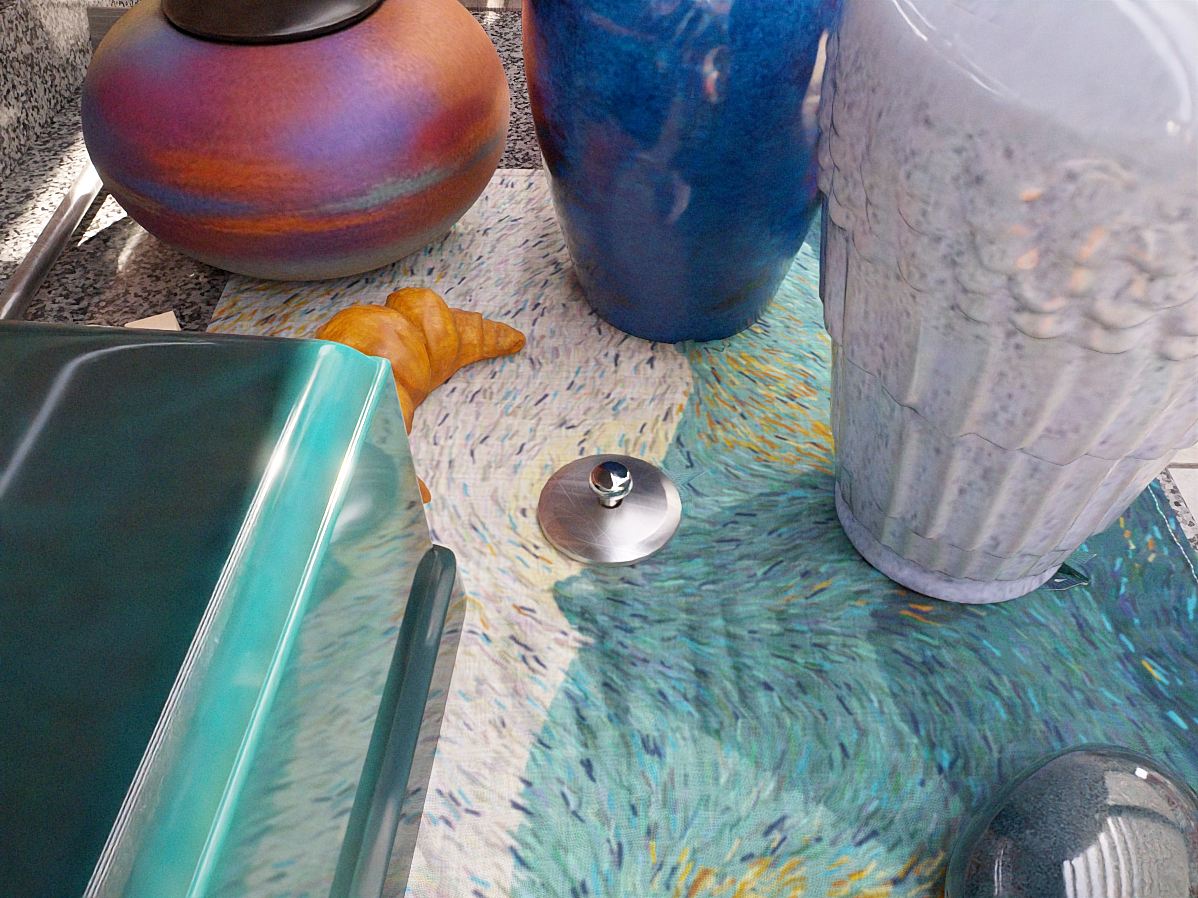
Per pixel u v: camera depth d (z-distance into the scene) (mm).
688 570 453
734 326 561
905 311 327
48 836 206
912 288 318
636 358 557
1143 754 357
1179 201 255
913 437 369
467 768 389
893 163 295
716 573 453
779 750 395
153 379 303
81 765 217
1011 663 423
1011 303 295
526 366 552
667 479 487
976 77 266
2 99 675
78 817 209
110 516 266
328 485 296
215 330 570
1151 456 340
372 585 331
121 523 264
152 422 290
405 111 512
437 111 523
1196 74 244
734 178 462
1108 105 250
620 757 392
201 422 290
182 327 574
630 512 468
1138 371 300
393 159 511
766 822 375
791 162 466
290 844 268
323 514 290
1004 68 261
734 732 400
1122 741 399
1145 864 315
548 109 477
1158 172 252
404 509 367
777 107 439
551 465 500
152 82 501
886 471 397
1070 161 258
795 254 544
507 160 705
